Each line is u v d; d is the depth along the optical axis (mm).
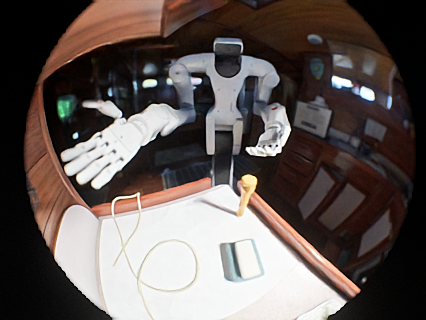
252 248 147
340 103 748
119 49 684
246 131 2714
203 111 2791
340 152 597
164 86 2862
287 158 1151
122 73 1535
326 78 791
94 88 747
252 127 2549
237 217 246
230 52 372
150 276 96
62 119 508
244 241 160
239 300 75
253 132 2660
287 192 1209
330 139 813
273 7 305
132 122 196
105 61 755
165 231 196
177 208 259
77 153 68
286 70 1990
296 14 283
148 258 129
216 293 90
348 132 743
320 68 787
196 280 109
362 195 386
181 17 76
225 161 662
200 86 3436
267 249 166
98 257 71
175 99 3376
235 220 238
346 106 687
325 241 633
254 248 156
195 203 280
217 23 694
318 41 471
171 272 117
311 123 850
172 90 3178
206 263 145
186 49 1315
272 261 140
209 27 773
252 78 2081
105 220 165
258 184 1596
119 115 161
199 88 3598
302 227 892
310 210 810
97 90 804
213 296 84
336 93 752
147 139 234
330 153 704
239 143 608
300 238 149
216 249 174
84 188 998
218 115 535
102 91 1804
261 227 217
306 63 935
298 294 55
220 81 437
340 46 528
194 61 376
